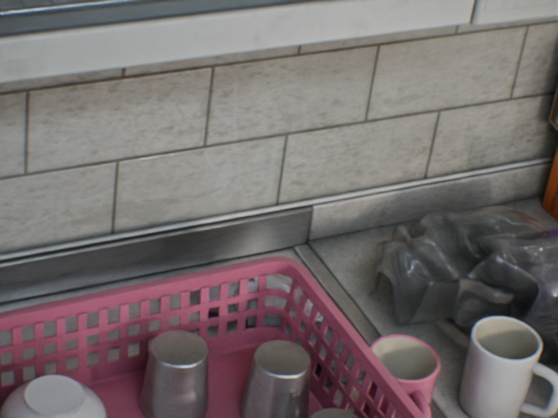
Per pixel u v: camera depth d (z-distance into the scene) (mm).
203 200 1597
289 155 1616
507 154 1774
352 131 1638
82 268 1559
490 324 1468
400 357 1442
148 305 1437
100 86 1451
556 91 1717
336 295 1612
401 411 1336
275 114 1573
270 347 1410
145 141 1515
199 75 1498
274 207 1642
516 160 1788
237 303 1563
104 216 1547
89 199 1526
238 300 1489
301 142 1613
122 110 1480
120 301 1420
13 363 1392
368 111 1632
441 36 1617
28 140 1449
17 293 1538
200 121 1533
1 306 1533
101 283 1584
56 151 1472
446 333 1579
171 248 1599
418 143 1695
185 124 1526
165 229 1586
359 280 1640
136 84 1469
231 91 1529
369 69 1597
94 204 1532
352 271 1653
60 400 1336
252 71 1526
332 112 1609
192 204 1593
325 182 1664
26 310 1377
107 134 1488
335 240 1700
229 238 1630
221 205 1613
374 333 1564
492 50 1664
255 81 1535
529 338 1461
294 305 1491
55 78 1422
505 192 1797
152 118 1502
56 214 1517
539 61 1708
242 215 1625
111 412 1414
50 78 1420
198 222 1603
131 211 1560
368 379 1379
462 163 1748
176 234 1591
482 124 1725
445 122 1696
